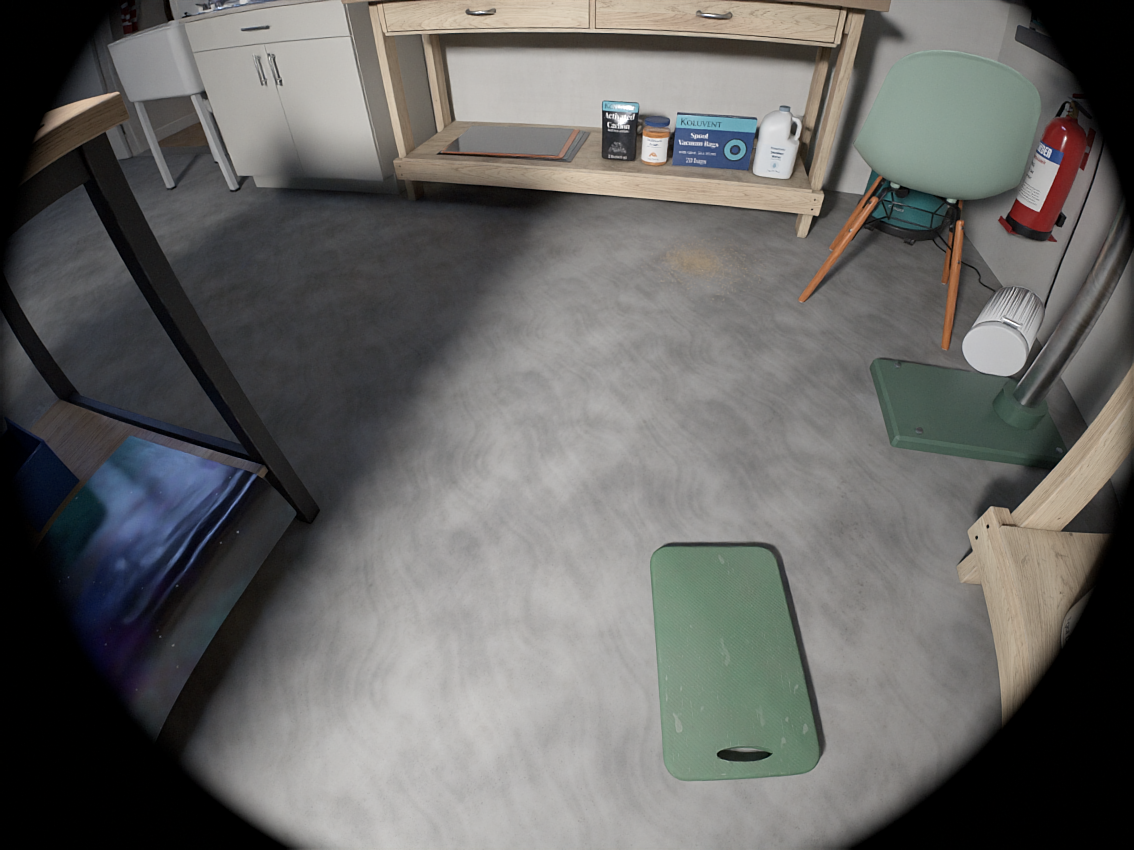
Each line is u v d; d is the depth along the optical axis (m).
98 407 1.010
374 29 1.802
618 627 0.879
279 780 0.675
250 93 2.058
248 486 0.860
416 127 2.395
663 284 1.717
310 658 0.832
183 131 3.553
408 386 1.361
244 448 0.877
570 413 1.275
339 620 0.888
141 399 1.333
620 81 2.233
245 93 2.063
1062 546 0.714
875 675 0.788
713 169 1.936
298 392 1.349
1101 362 1.147
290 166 2.272
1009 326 1.238
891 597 0.892
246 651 0.834
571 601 0.918
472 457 1.175
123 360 1.467
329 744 0.727
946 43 1.782
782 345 1.461
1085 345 1.226
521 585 0.943
